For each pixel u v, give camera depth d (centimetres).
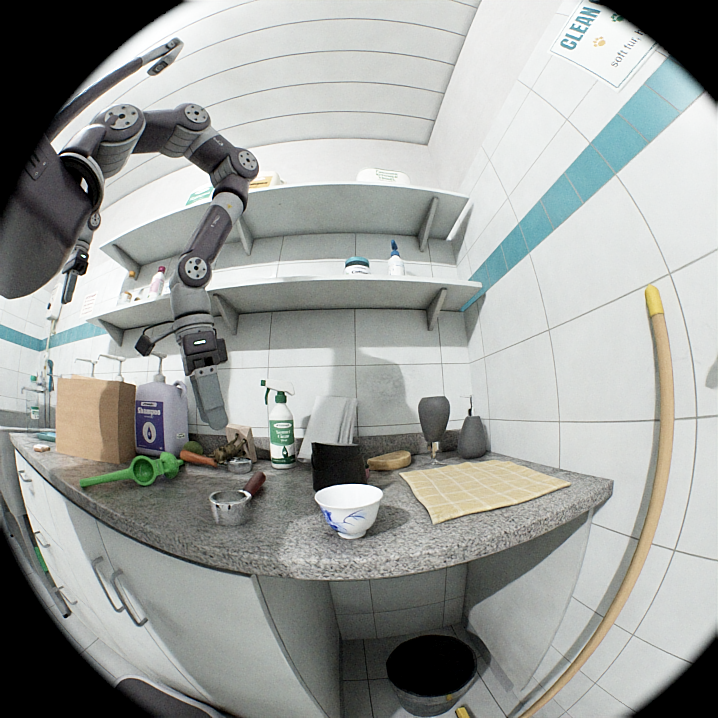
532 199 42.3
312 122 83.7
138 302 50.4
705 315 11.2
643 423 22.5
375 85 64.1
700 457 11.2
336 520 23.0
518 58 20.6
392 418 78.1
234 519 23.6
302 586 36.0
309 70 48.9
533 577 37.6
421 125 91.8
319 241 84.3
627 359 26.1
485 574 58.7
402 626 64.0
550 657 20.2
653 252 17.9
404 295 74.0
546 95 22.3
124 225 69.8
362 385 78.4
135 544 15.3
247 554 17.9
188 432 65.7
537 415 49.6
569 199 31.7
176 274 23.5
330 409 70.0
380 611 64.6
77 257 17.9
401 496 38.7
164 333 24.6
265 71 41.8
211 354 26.8
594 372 33.4
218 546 17.7
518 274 53.8
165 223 53.6
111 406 33.0
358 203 70.6
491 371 70.5
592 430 33.2
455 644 39.2
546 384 46.8
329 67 49.4
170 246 66.6
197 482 36.6
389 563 20.0
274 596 22.5
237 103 55.2
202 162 24.2
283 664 15.4
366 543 23.2
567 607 25.0
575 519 31.4
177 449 52.4
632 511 20.9
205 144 21.3
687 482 12.4
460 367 84.5
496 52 25.0
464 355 85.5
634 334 24.4
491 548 21.7
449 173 86.4
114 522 13.5
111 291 64.2
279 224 75.1
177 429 54.0
